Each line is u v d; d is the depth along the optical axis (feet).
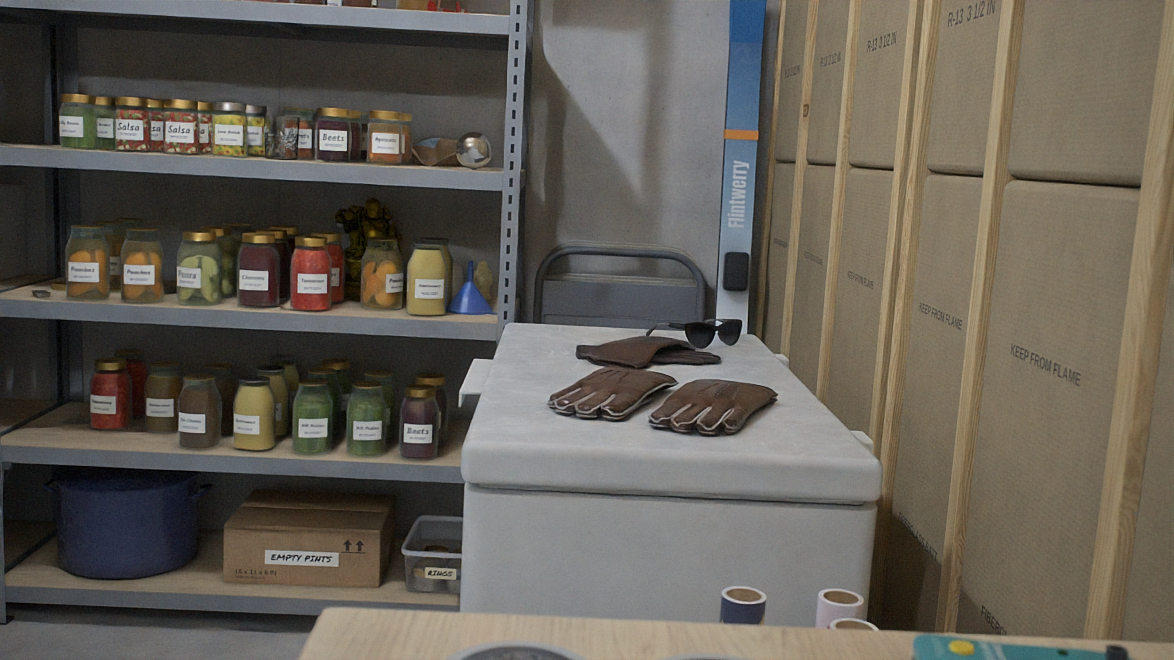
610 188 10.001
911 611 5.553
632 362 6.038
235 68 9.787
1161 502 3.328
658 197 10.021
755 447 4.565
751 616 3.703
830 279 7.409
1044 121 4.270
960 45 5.249
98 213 9.963
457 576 9.125
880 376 6.152
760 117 9.925
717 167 9.987
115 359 9.371
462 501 10.431
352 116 8.945
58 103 9.654
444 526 10.462
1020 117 4.499
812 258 8.137
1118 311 3.626
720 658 2.404
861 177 6.888
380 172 8.425
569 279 9.807
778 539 4.493
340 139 8.490
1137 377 3.432
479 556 4.487
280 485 10.379
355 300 9.339
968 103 5.106
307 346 10.180
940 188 5.434
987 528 4.622
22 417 9.526
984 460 4.690
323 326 8.600
